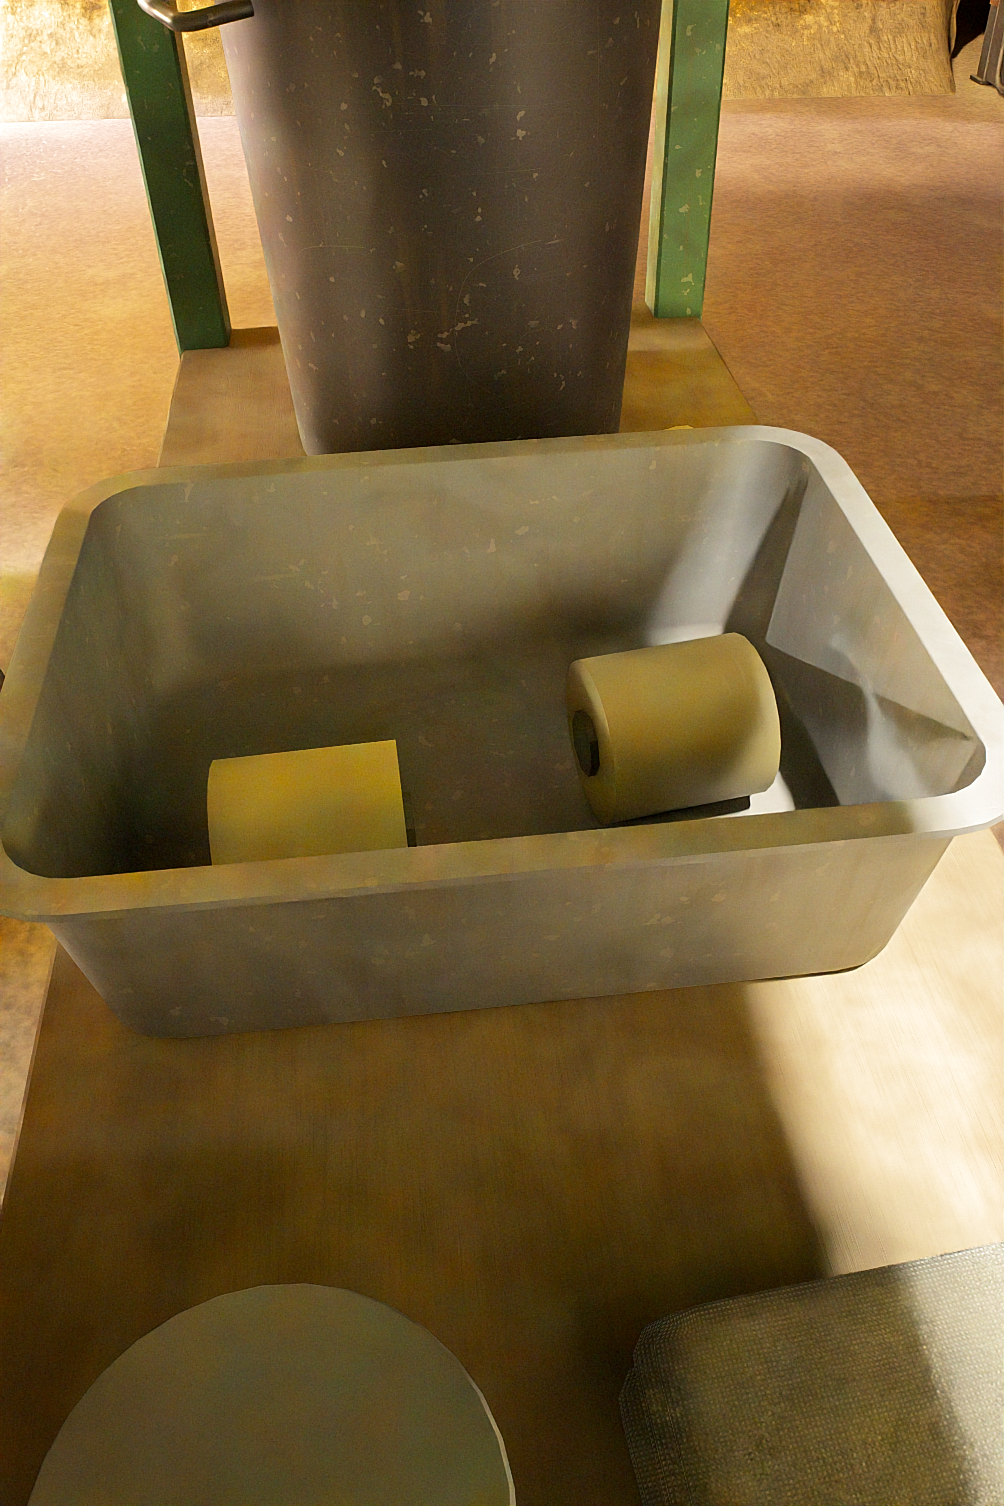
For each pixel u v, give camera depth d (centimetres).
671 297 101.1
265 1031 49.5
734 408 89.7
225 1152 45.5
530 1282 41.6
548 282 69.8
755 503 63.6
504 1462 26.3
